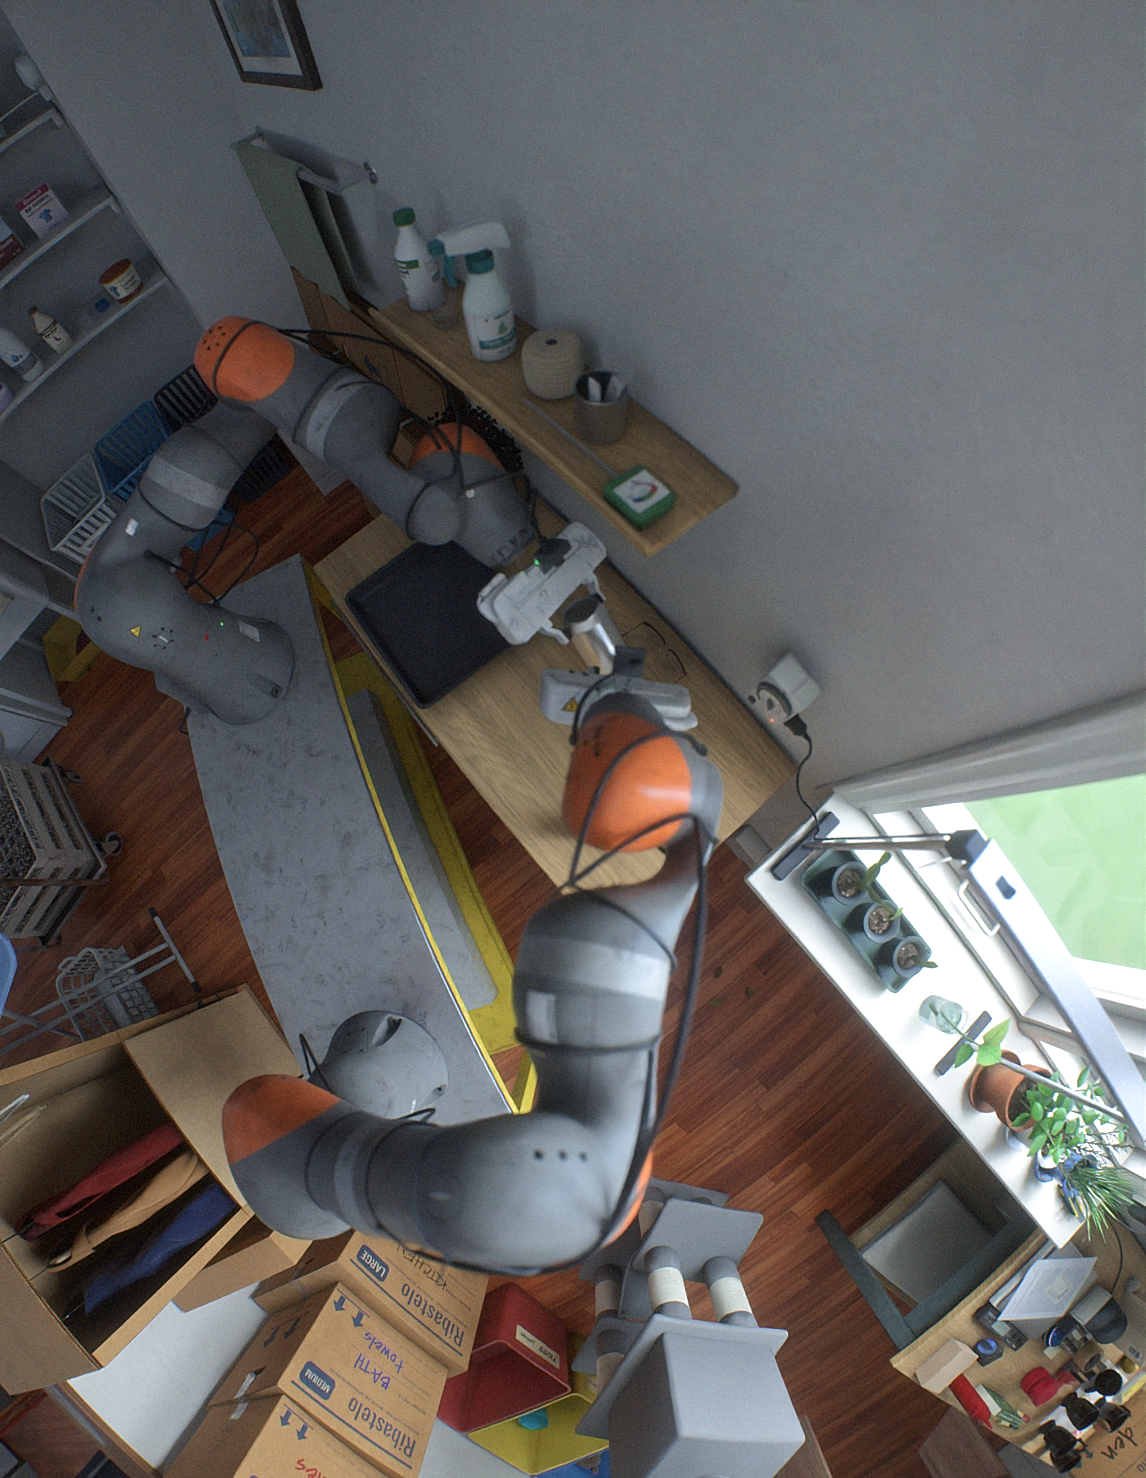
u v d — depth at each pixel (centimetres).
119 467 179.1
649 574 96.8
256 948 90.7
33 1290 35.5
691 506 57.0
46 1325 33.5
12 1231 56.2
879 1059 154.1
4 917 121.6
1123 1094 35.7
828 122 19.7
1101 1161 67.7
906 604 48.5
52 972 158.3
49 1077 82.4
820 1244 137.2
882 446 37.9
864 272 27.2
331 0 28.7
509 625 70.6
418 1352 91.4
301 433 60.9
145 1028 106.2
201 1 35.8
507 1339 106.2
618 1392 74.0
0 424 121.2
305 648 103.7
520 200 44.9
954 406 29.7
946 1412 104.9
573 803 49.6
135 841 171.7
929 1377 62.6
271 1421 49.6
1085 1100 46.2
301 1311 89.0
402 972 90.3
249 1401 55.6
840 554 52.2
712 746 97.8
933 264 23.0
